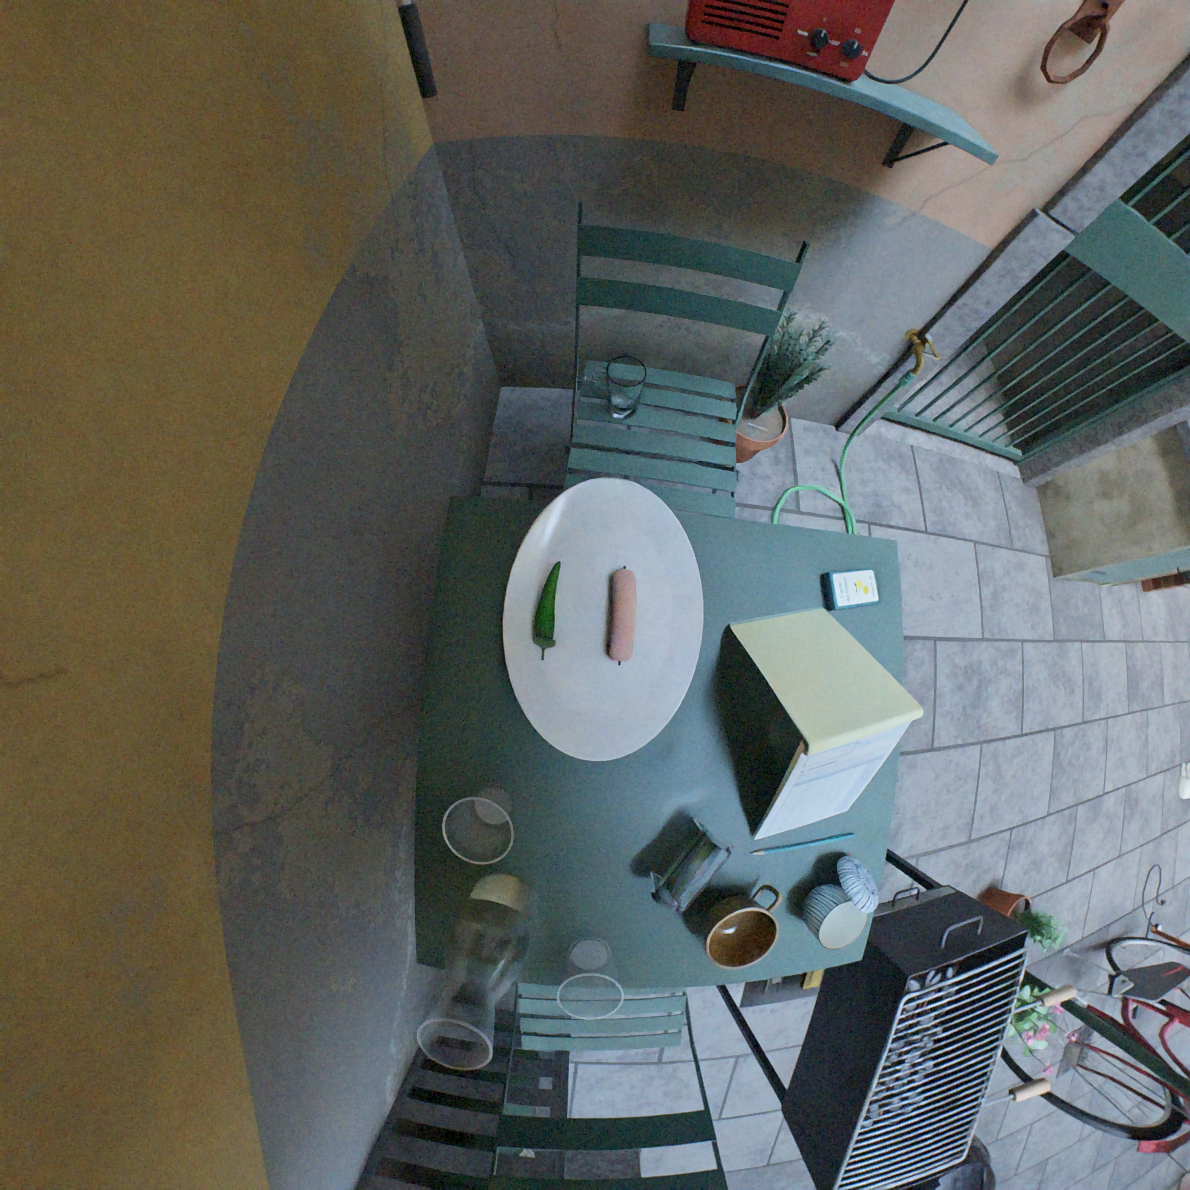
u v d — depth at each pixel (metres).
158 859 0.214
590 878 0.448
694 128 0.499
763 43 0.265
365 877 0.609
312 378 0.441
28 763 0.124
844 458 1.324
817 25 0.226
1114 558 0.979
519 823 0.463
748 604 0.526
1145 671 1.212
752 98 0.419
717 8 0.237
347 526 0.585
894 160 0.437
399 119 0.412
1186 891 0.882
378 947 0.607
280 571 0.435
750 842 0.459
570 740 0.467
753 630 0.495
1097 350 0.888
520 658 0.488
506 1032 0.856
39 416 0.129
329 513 0.533
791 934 0.426
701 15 0.247
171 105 0.129
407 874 0.801
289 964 0.350
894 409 1.347
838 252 0.707
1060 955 0.895
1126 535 0.921
